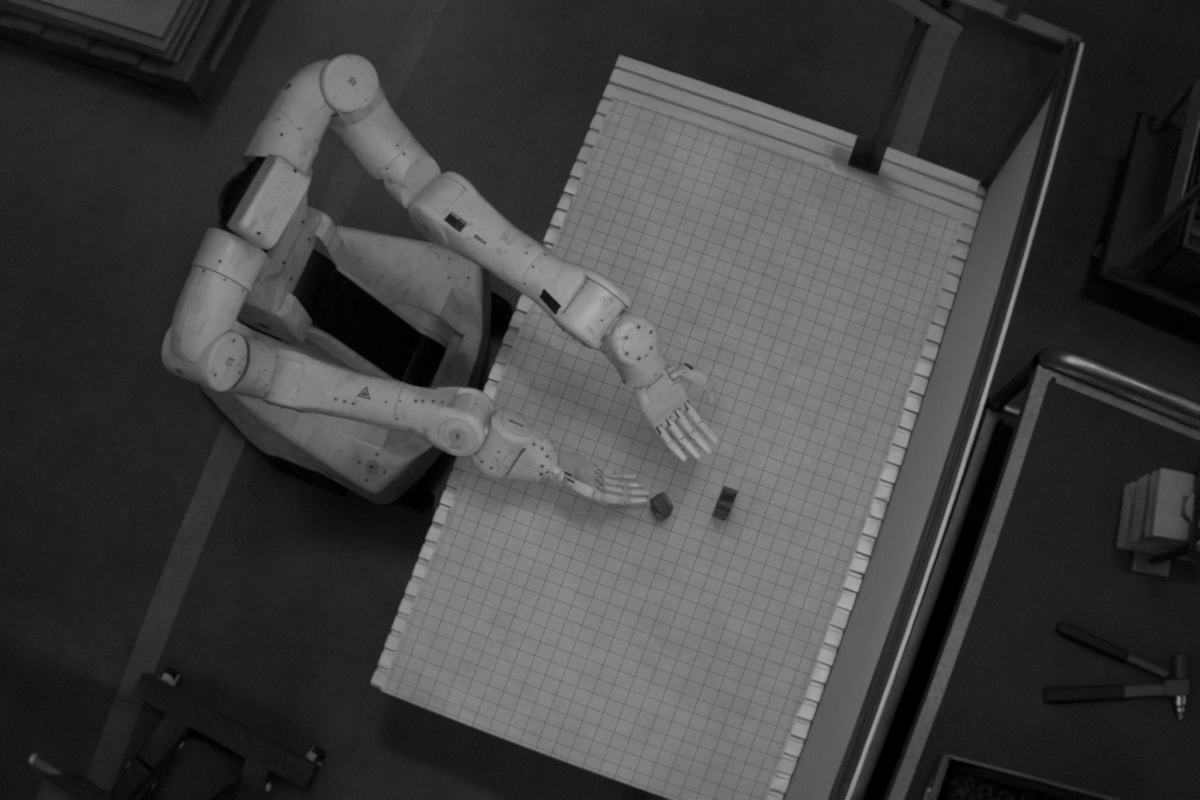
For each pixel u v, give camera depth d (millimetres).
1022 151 2341
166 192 3431
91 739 3147
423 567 2517
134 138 3463
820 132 2688
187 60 3368
